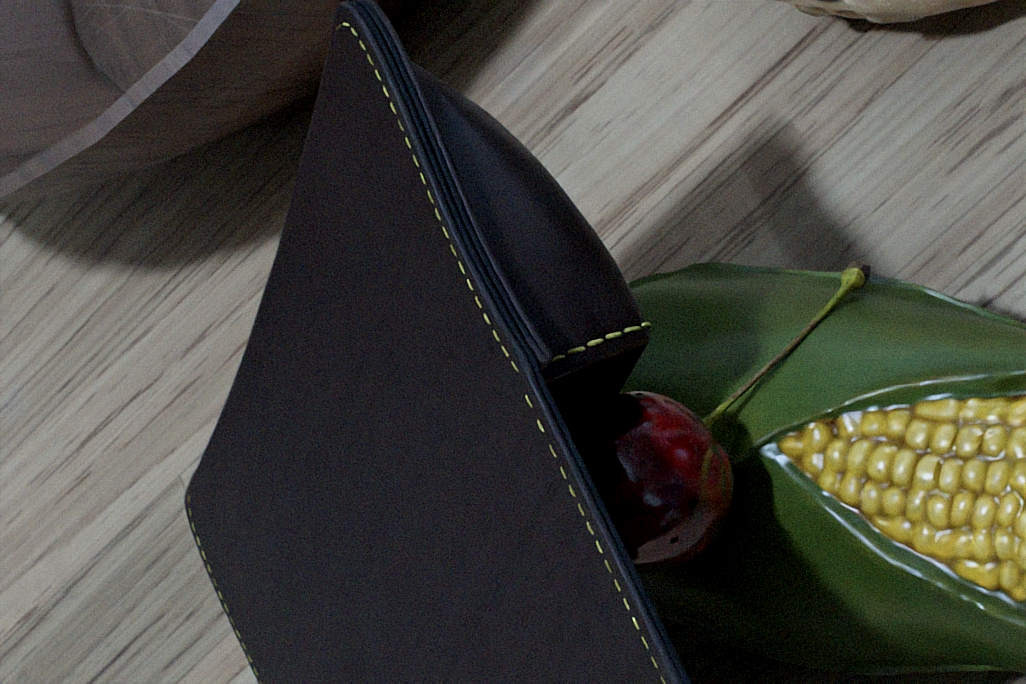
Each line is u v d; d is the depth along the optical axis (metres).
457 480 0.411
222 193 0.603
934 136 0.481
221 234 0.599
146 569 0.581
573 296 0.393
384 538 0.443
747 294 0.435
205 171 0.609
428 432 0.417
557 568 0.385
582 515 0.374
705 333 0.428
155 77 0.504
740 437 0.410
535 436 0.382
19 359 0.632
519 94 0.552
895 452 0.397
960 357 0.399
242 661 0.553
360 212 0.422
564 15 0.550
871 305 0.422
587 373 0.414
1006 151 0.470
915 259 0.476
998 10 0.480
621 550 0.369
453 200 0.396
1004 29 0.478
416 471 0.424
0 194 0.526
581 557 0.377
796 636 0.424
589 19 0.545
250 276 0.588
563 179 0.537
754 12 0.518
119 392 0.605
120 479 0.596
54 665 0.591
